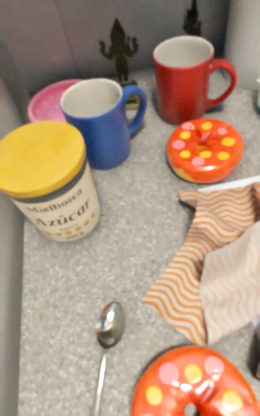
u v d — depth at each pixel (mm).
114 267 335
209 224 307
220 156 365
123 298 313
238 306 281
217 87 492
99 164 407
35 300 325
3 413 270
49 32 476
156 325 294
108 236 358
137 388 241
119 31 404
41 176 263
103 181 409
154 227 357
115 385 269
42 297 326
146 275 324
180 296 305
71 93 382
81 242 359
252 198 346
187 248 334
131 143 444
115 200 388
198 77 385
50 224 310
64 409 264
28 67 515
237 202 357
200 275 314
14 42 479
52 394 272
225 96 418
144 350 282
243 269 306
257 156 398
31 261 353
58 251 356
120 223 367
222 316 277
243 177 381
